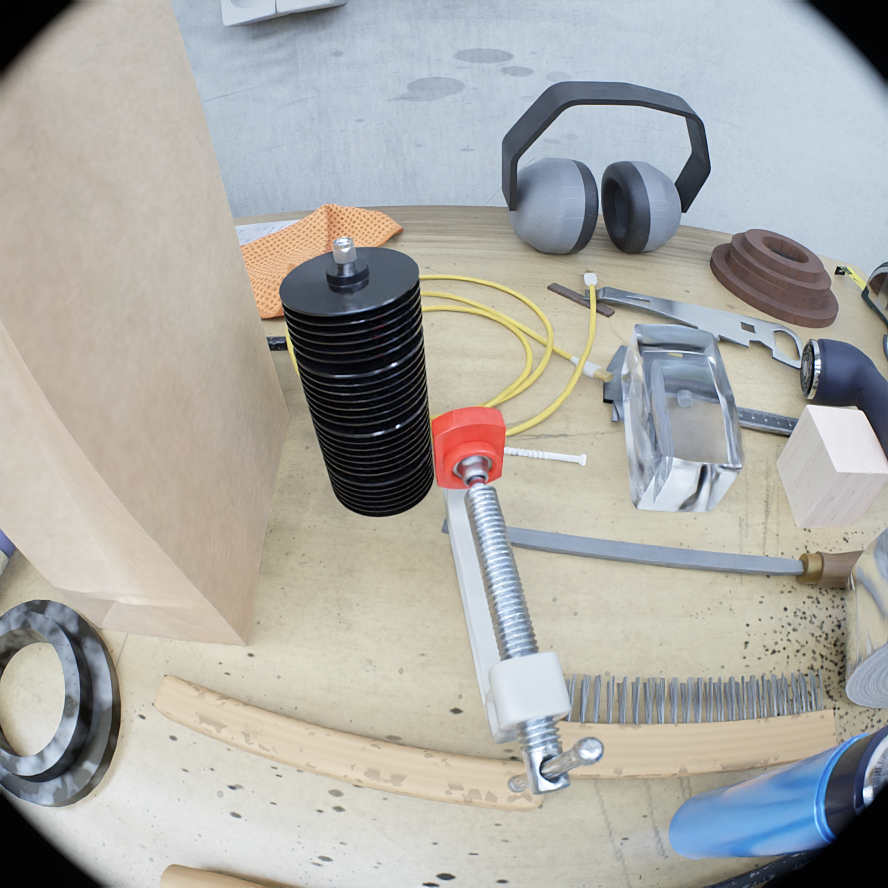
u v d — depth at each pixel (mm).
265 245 459
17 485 142
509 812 156
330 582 235
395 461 236
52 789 134
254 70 473
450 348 358
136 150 140
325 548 249
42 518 155
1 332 101
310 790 163
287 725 168
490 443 191
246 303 243
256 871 133
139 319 152
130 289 147
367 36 442
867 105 356
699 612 211
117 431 136
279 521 260
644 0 363
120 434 137
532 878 133
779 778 92
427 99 499
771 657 188
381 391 208
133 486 142
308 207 615
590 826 148
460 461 189
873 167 417
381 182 583
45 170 96
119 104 125
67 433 114
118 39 112
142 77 131
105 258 132
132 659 200
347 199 603
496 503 175
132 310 148
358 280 189
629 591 224
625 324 374
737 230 551
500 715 124
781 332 370
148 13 121
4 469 136
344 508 266
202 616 188
